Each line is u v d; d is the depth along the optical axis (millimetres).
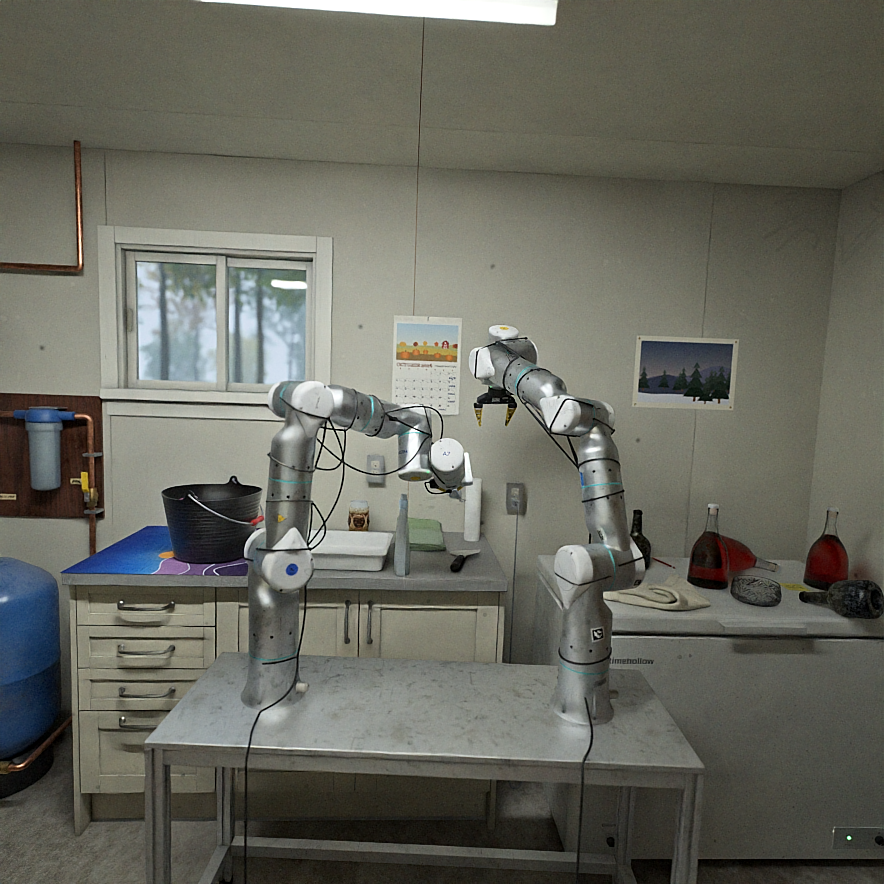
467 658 1964
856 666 1857
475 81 1683
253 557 1427
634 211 2409
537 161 2251
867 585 1775
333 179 2338
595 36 1453
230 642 1910
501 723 1415
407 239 2375
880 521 2189
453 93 1756
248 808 2039
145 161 2297
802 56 1511
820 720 1869
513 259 2404
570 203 2393
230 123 2017
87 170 2290
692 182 2409
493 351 1771
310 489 1409
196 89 1790
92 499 2340
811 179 2345
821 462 2507
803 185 2413
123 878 1794
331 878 1817
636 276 2436
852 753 1886
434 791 1997
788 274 2466
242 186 2324
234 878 1806
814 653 1845
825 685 1858
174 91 1808
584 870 1743
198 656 1918
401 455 1643
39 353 2350
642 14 1364
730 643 1828
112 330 2339
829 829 1909
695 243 2434
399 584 1878
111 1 1388
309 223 2351
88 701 1907
